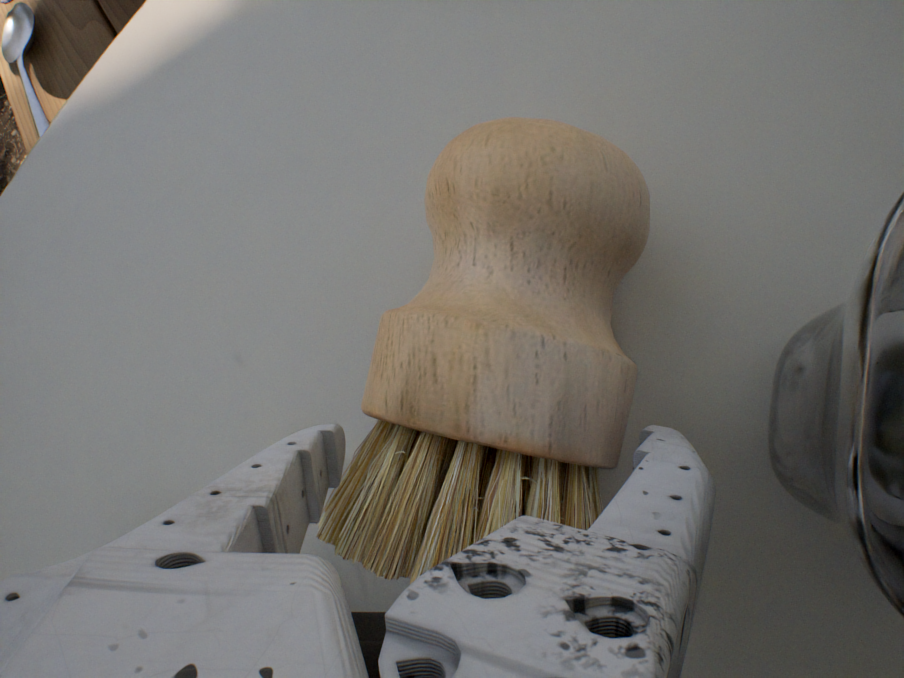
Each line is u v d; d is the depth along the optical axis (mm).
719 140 143
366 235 174
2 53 554
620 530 81
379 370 117
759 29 141
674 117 147
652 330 144
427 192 127
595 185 111
